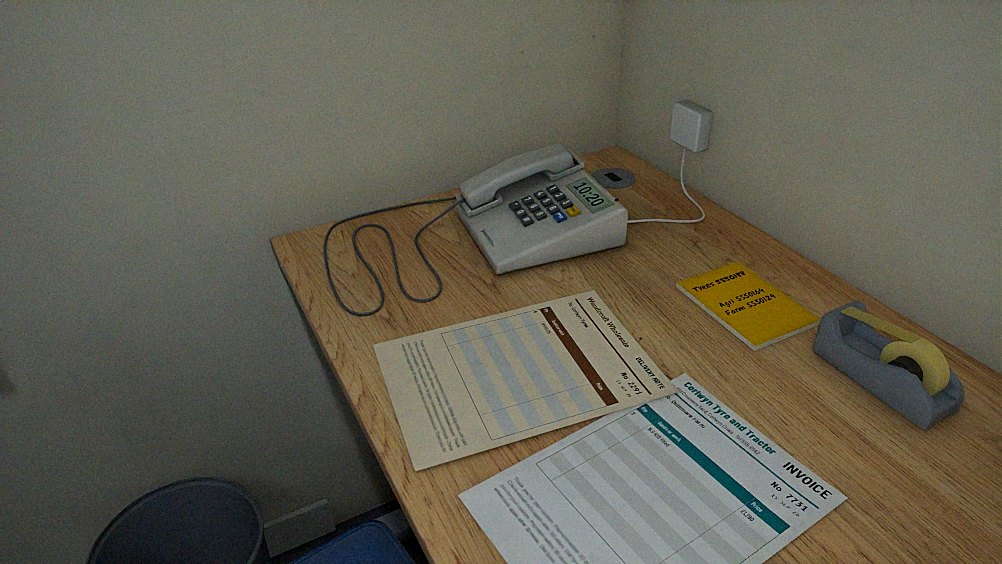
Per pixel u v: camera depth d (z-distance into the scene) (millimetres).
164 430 1178
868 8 799
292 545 1447
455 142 1168
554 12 1134
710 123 1082
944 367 699
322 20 968
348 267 992
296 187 1074
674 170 1201
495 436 718
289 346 1214
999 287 759
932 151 782
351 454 1416
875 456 684
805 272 946
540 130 1238
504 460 696
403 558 922
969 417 721
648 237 1033
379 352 836
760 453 692
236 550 1330
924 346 707
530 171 1054
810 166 941
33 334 993
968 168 751
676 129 1122
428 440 719
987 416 721
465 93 1131
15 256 930
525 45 1139
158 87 912
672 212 1091
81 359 1046
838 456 685
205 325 1117
